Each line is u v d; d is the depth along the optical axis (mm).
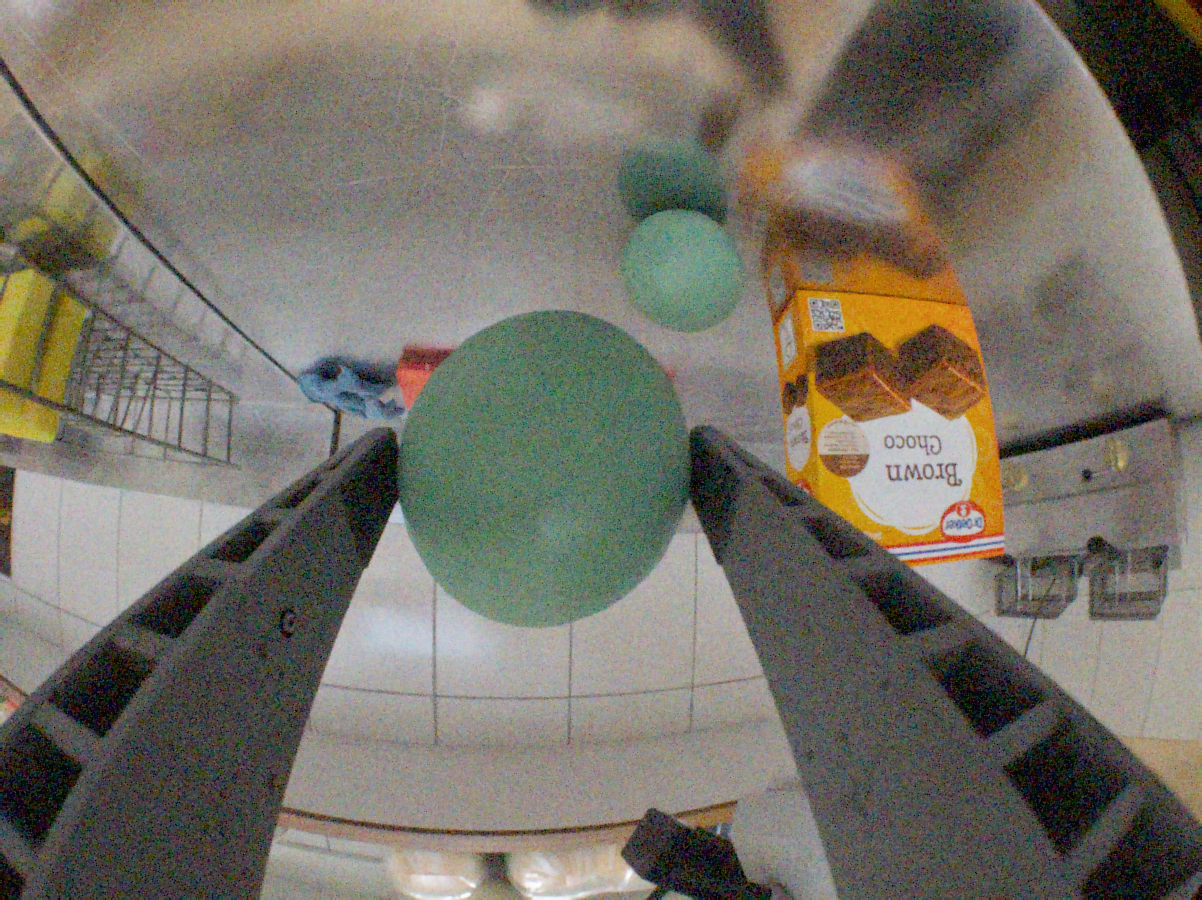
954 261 203
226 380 465
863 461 237
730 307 200
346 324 328
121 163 117
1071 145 90
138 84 83
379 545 629
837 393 247
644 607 688
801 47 105
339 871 467
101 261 188
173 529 552
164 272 217
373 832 336
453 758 542
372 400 454
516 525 62
